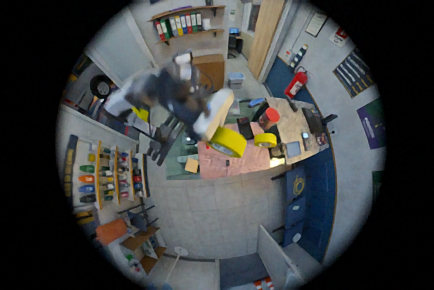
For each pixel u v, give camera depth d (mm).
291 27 424
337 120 473
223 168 580
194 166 559
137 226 644
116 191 580
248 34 1540
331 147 599
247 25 1299
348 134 349
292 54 717
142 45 480
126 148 1139
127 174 937
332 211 388
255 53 1563
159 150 554
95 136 476
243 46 2192
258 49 1367
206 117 142
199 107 207
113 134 831
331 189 516
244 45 2095
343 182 367
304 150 618
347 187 299
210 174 568
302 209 827
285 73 1137
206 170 574
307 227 685
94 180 333
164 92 134
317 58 419
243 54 2463
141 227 653
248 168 581
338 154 490
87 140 338
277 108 718
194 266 648
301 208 835
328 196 533
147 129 377
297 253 486
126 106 154
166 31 472
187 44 873
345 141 392
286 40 678
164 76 105
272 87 1698
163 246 853
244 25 1415
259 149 615
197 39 823
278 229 1074
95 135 476
